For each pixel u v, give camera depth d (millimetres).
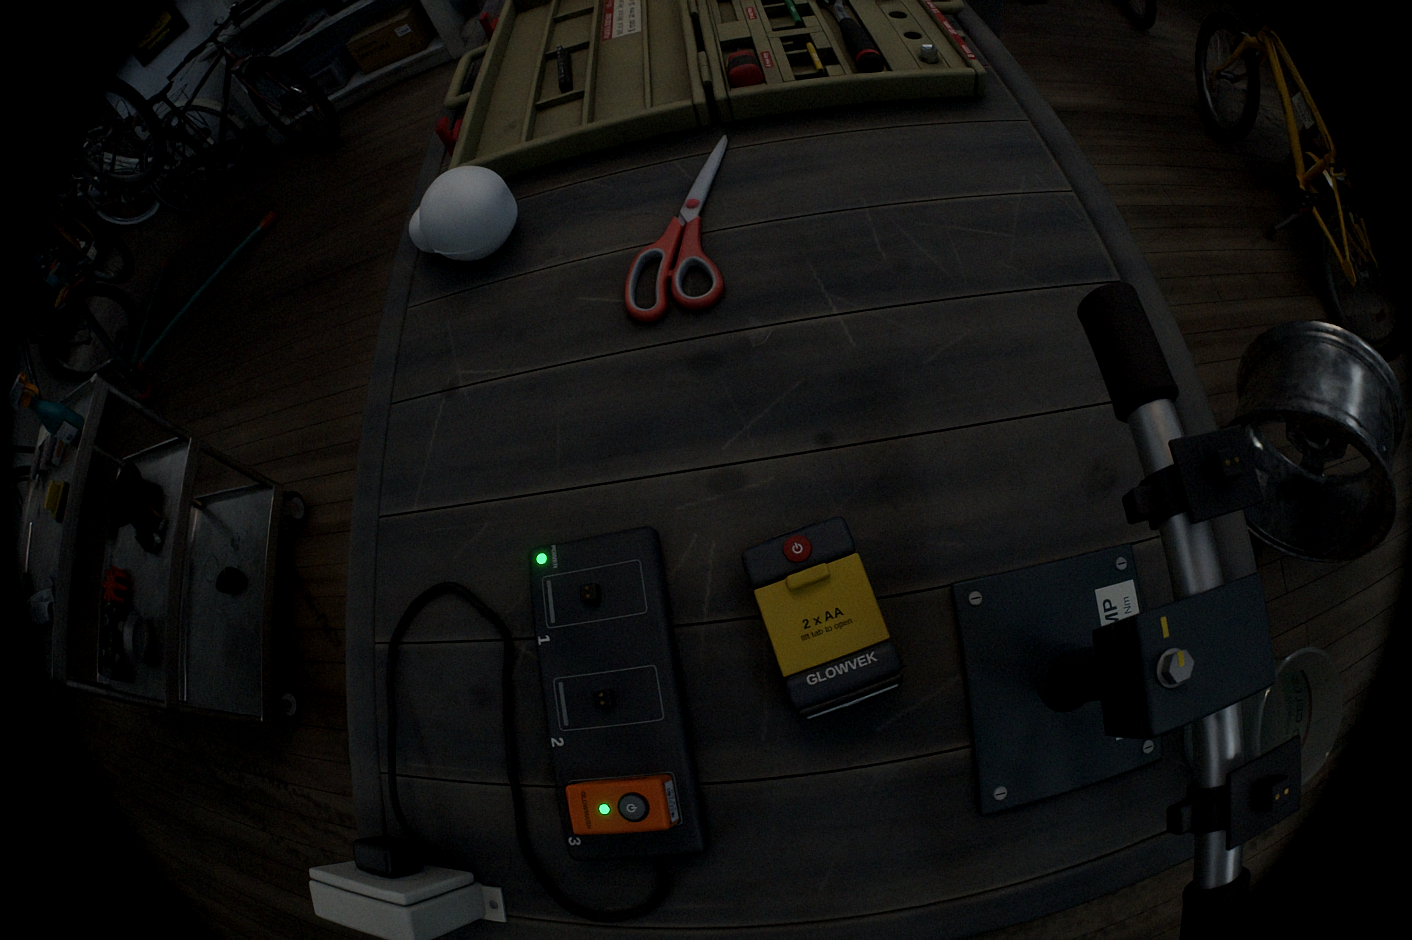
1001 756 317
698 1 612
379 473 479
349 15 2398
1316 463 913
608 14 690
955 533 381
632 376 466
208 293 2156
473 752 379
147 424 1940
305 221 2131
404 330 533
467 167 488
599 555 397
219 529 1422
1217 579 172
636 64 620
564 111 607
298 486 1598
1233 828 126
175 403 1924
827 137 529
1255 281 1289
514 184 581
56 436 757
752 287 477
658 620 374
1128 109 1605
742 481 420
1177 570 184
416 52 2357
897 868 307
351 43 2207
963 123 513
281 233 2152
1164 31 1780
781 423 430
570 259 523
